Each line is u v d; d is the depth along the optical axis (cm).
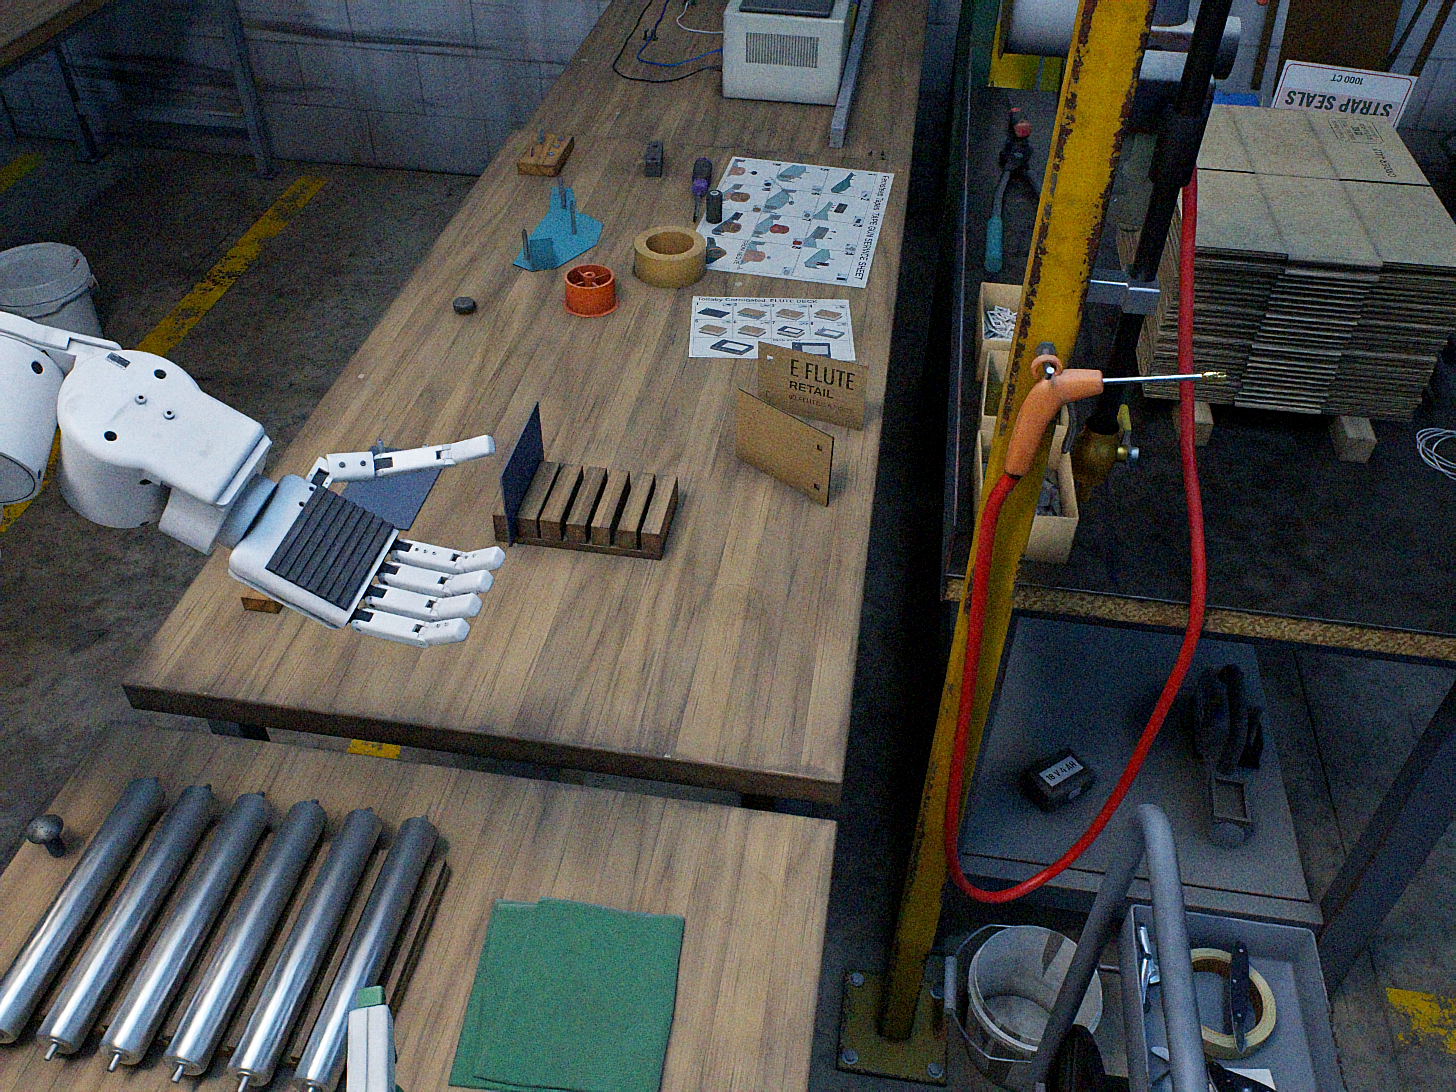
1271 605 140.1
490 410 165.8
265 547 78.8
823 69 245.3
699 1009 104.7
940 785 148.9
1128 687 218.8
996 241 198.3
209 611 136.4
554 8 375.3
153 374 75.6
